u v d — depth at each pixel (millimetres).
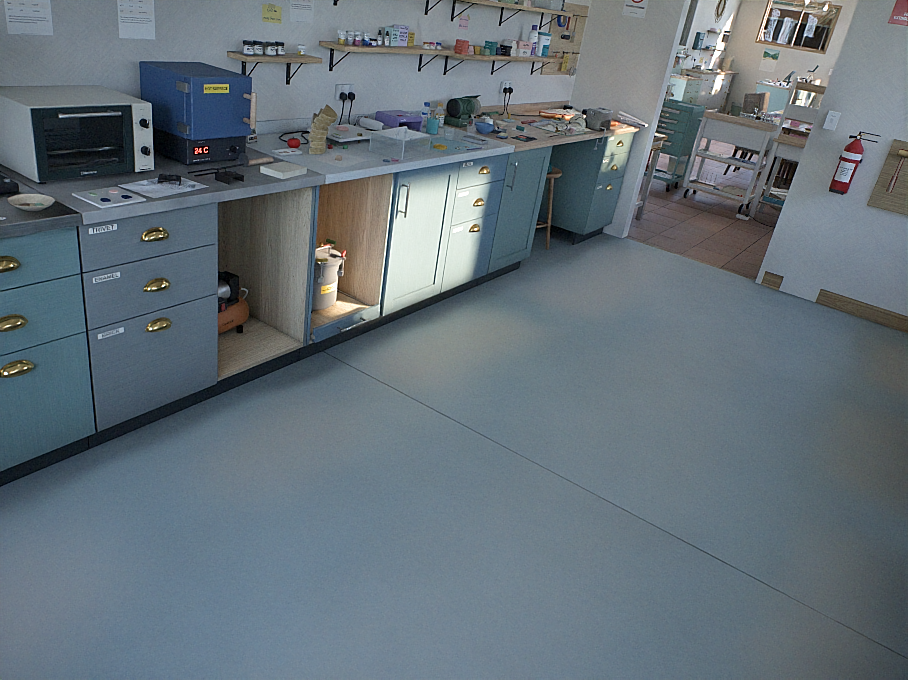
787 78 12306
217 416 2796
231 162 2794
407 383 3241
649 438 3129
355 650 1932
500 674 1933
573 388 3432
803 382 3881
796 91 10819
